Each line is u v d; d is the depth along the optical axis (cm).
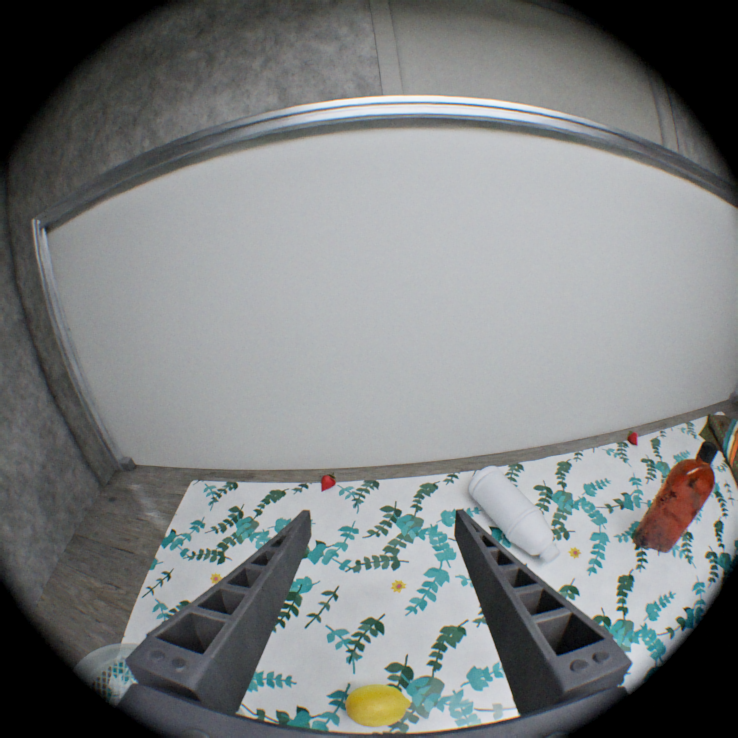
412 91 48.7
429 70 46.1
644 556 33.9
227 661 5.6
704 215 37.9
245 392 58.3
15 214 50.1
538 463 59.5
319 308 51.3
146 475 65.3
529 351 54.1
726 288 44.5
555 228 44.2
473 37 40.9
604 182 39.5
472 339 53.3
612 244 44.4
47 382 76.1
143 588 38.8
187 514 55.2
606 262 46.0
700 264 43.2
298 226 45.6
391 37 40.5
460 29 40.1
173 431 63.1
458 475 60.5
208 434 63.0
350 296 50.4
